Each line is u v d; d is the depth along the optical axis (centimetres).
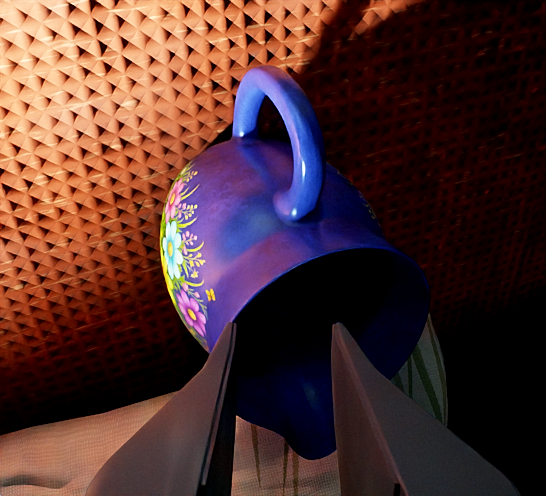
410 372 34.0
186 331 38.2
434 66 33.3
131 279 34.2
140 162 30.0
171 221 26.6
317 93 31.5
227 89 29.5
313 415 28.4
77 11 24.8
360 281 30.6
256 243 23.1
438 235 41.9
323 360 29.2
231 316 21.6
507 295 49.8
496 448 43.9
